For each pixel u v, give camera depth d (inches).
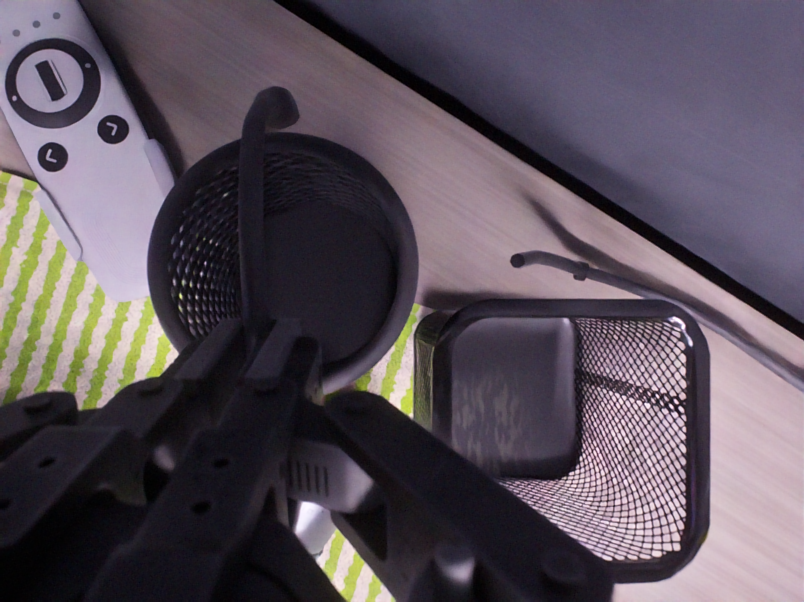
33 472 2.98
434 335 8.11
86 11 9.85
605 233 10.79
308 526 8.49
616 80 7.90
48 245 10.18
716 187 8.94
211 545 2.39
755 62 6.19
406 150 10.63
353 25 11.07
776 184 7.98
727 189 8.81
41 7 9.59
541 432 10.62
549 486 10.65
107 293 9.42
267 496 3.38
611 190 11.23
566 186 12.34
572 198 10.77
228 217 8.42
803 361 10.94
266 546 2.80
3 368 10.10
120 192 9.48
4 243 10.14
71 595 2.52
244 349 5.67
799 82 6.09
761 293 11.62
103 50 9.70
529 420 10.60
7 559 2.46
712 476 10.81
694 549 6.93
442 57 10.19
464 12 8.50
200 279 8.05
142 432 3.70
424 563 3.15
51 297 10.17
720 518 10.80
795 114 6.55
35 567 2.67
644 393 8.04
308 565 2.73
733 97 6.88
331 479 3.99
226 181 7.36
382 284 10.15
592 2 6.77
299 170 7.87
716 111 7.29
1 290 10.13
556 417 10.65
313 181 8.69
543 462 10.61
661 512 10.75
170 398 4.13
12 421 3.83
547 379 10.64
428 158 10.65
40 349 10.14
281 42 10.55
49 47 9.45
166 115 10.42
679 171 9.13
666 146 8.69
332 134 10.57
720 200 9.23
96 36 9.71
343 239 10.13
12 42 9.52
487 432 10.53
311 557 2.85
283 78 10.54
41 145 9.44
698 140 8.08
